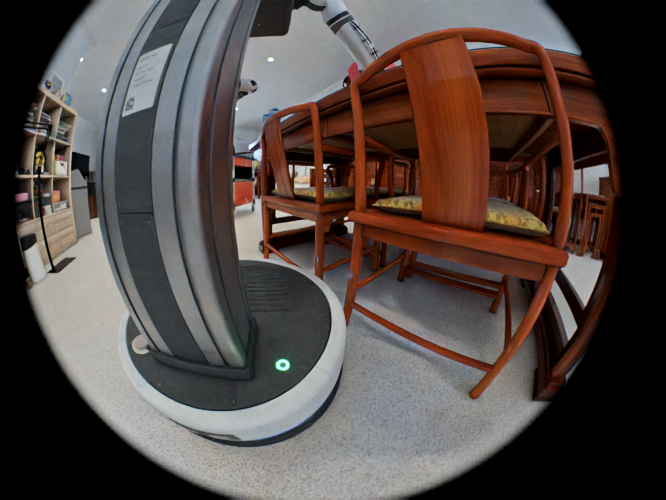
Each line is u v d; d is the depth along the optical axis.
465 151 0.222
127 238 0.095
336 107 0.524
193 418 0.051
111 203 0.086
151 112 0.088
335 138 0.649
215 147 0.142
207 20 0.083
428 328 0.446
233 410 0.087
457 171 0.247
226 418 0.070
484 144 0.188
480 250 0.219
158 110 0.090
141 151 0.091
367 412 0.193
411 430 0.108
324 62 2.300
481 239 0.216
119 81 0.064
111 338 0.162
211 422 0.057
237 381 0.132
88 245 0.602
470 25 0.714
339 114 0.557
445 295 0.609
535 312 0.093
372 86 0.394
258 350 0.196
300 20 1.323
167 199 0.104
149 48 0.068
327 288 0.386
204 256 0.119
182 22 0.072
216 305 0.125
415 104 0.263
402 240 0.377
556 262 0.077
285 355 0.194
